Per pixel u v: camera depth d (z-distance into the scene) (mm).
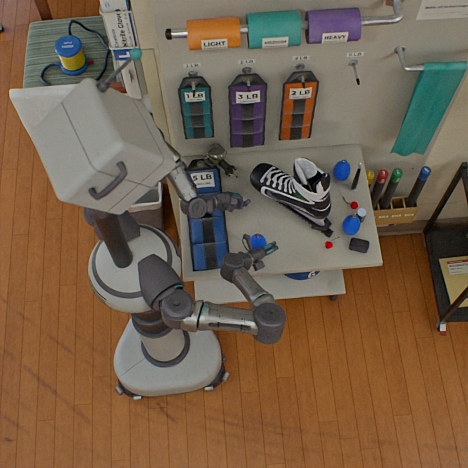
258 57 1788
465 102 2096
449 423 2611
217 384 2594
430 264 2803
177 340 2309
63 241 2955
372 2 1634
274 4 1613
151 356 2443
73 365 2713
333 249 2062
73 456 2558
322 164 2195
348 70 1871
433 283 2772
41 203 3038
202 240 2054
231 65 1808
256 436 2591
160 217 2809
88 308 2819
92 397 2656
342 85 1932
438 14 1692
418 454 2561
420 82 1817
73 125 1190
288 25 1546
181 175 1780
